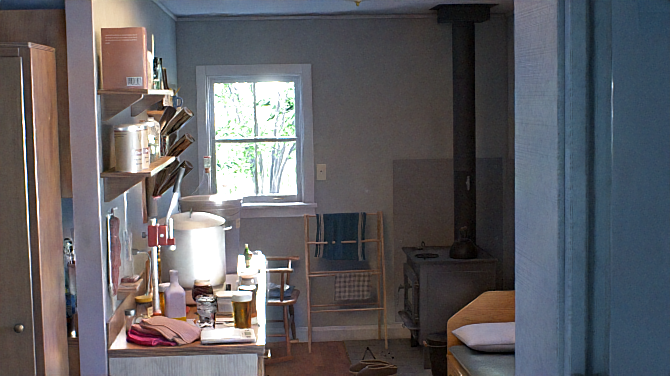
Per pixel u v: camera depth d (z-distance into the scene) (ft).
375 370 21.298
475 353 18.184
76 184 12.489
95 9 12.527
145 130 13.082
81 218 12.529
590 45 2.044
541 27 2.167
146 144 13.111
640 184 2.429
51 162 11.976
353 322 24.904
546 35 2.130
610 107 2.031
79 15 12.313
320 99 24.378
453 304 22.025
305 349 24.095
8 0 19.051
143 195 16.780
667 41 2.403
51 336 11.722
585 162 2.038
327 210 24.622
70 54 12.347
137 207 16.181
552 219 2.121
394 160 24.528
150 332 13.045
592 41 2.031
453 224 24.764
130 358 12.800
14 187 11.110
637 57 2.402
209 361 12.869
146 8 18.069
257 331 13.606
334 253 24.026
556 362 2.115
